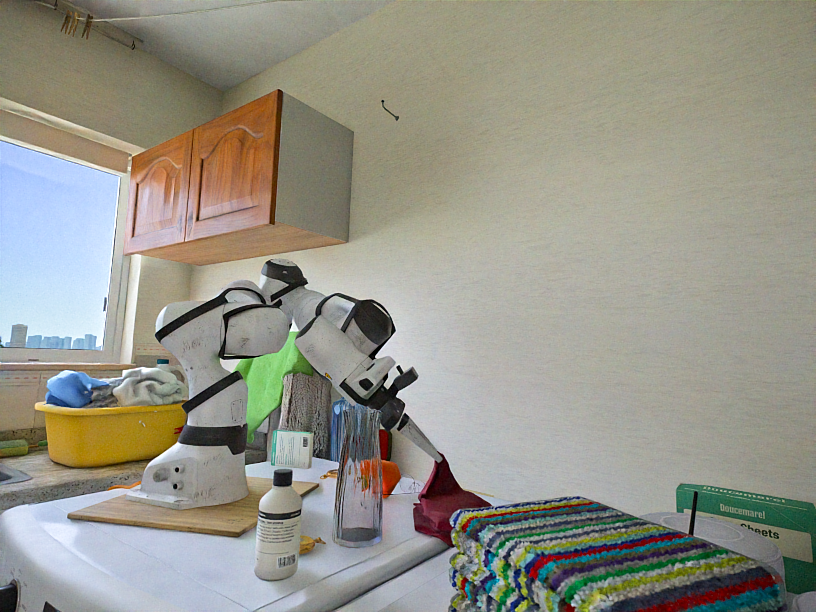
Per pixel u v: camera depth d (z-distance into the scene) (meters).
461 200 1.383
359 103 1.682
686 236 1.032
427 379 1.384
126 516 0.850
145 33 1.862
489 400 1.260
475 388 1.288
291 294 1.286
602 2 1.201
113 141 1.891
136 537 0.782
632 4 1.157
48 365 1.775
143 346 2.047
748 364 0.945
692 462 0.981
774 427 0.913
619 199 1.121
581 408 1.120
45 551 0.727
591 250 1.146
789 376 0.908
